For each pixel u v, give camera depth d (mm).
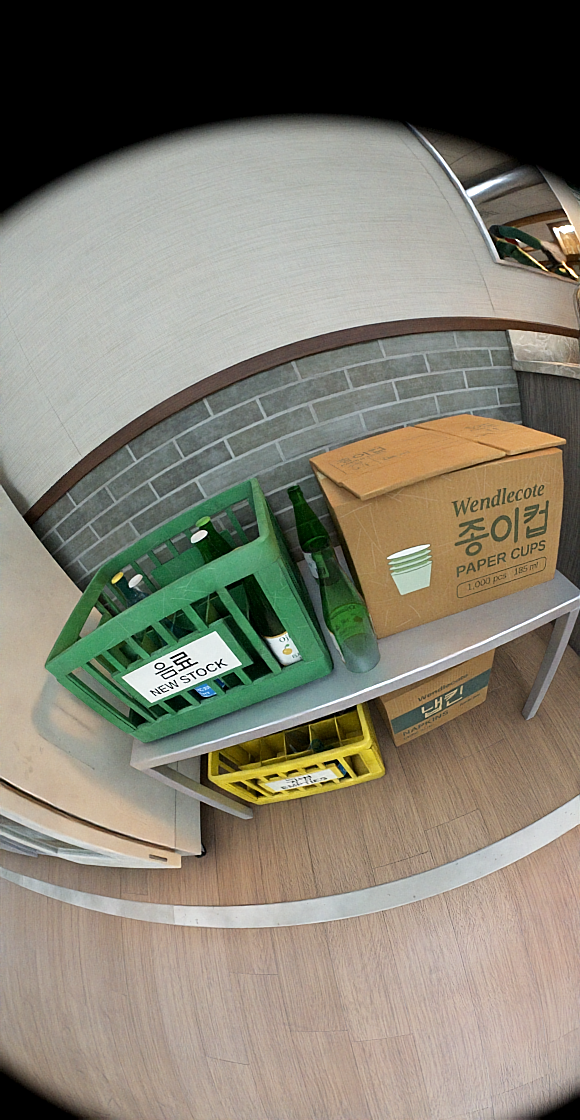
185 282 279
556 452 277
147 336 351
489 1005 256
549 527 362
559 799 537
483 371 480
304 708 461
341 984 420
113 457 519
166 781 567
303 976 456
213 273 277
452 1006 292
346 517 344
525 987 251
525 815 557
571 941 280
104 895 717
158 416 482
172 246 196
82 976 449
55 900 711
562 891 385
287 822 777
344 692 455
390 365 479
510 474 305
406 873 584
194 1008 399
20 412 352
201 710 477
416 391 526
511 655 856
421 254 256
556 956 273
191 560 621
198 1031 332
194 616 359
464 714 804
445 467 297
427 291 335
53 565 567
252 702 487
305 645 427
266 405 521
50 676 488
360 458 401
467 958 377
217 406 503
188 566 628
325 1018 352
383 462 361
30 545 497
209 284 297
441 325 396
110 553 676
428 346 443
